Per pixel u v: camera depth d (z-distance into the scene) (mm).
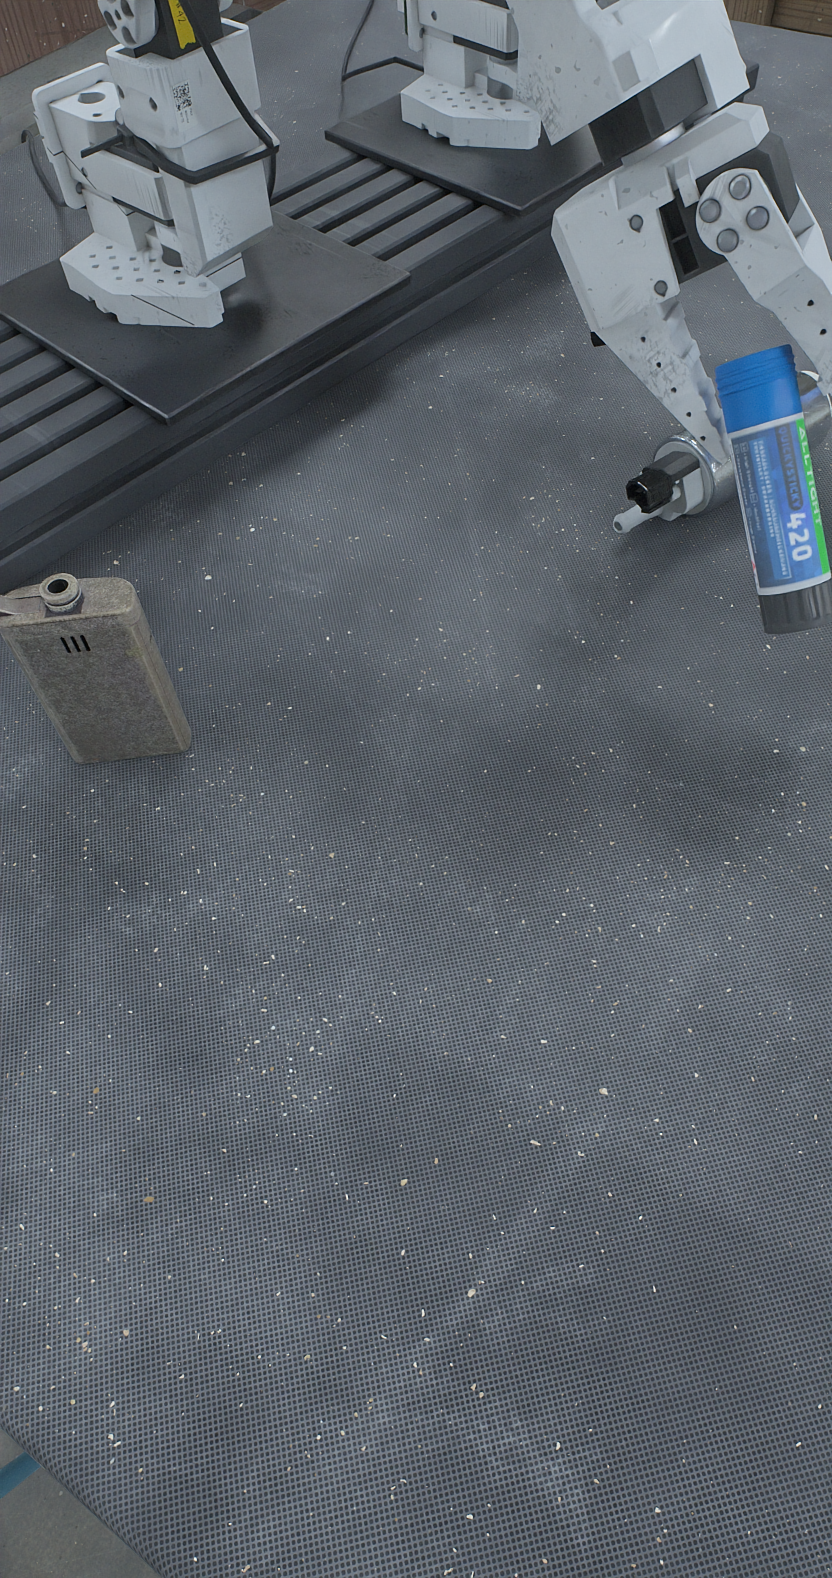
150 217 472
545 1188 293
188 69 395
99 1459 259
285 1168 299
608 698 400
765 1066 312
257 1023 326
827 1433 256
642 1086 310
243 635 427
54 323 489
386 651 419
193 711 403
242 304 493
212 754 390
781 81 729
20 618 326
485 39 561
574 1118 305
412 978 333
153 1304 279
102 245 501
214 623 431
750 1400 261
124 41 386
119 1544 888
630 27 274
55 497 437
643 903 346
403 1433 260
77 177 483
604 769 380
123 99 407
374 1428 260
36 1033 326
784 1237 283
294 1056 319
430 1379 266
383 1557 245
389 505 472
